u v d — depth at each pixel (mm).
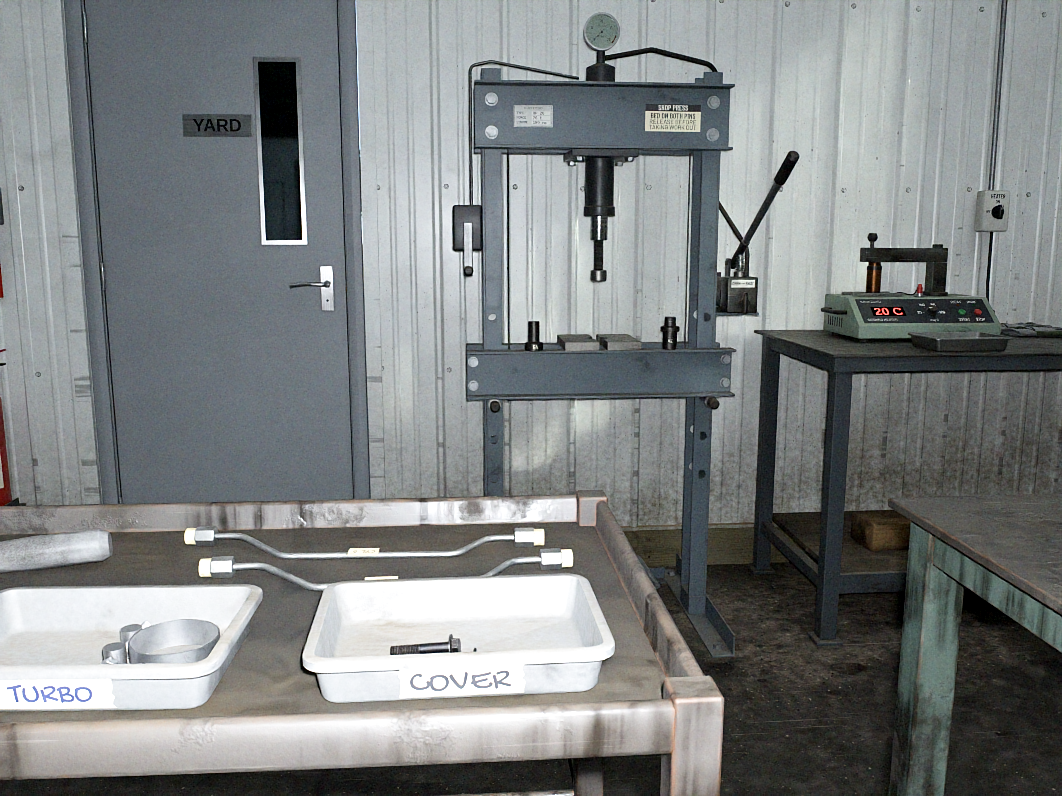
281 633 731
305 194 3071
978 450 3420
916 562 1100
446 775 2054
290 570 871
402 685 607
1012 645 2705
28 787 1993
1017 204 3268
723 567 3366
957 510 1074
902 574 2717
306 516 1000
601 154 2606
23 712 605
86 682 589
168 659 639
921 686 1101
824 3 3096
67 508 978
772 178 3165
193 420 3169
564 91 2611
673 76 3097
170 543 947
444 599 747
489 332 2721
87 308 3059
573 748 562
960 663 2592
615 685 647
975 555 935
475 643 705
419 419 3226
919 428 3387
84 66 2932
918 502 1107
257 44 2976
